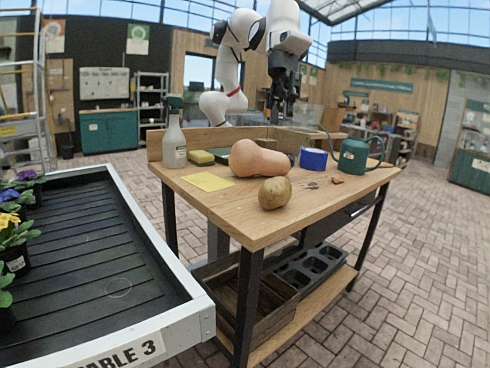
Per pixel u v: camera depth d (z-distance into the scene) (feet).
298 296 2.939
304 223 1.689
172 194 2.849
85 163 11.912
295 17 1.573
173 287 1.555
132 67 14.761
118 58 13.838
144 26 14.058
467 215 8.974
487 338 2.845
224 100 3.350
